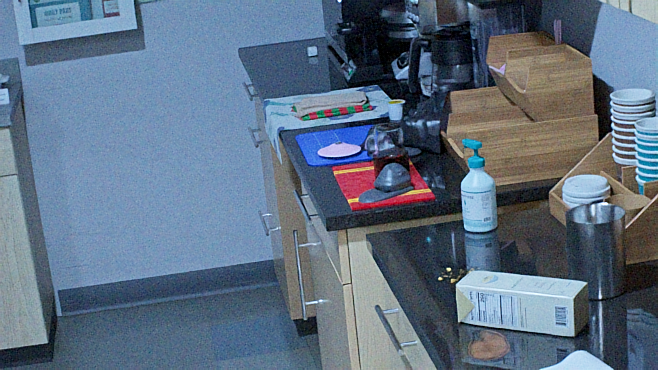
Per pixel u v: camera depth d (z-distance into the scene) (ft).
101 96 14.934
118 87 14.936
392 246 8.179
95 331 15.031
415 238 8.277
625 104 8.038
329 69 13.407
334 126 11.164
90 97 14.917
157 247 15.559
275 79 13.206
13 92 14.180
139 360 14.126
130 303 15.690
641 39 8.571
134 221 15.422
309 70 13.458
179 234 15.556
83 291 15.558
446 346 6.669
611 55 9.204
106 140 15.091
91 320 15.369
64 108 14.904
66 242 15.363
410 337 7.784
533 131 9.057
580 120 9.076
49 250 15.357
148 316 15.327
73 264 15.454
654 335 6.510
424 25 11.297
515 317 6.725
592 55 9.614
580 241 6.962
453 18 10.456
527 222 8.349
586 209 7.202
